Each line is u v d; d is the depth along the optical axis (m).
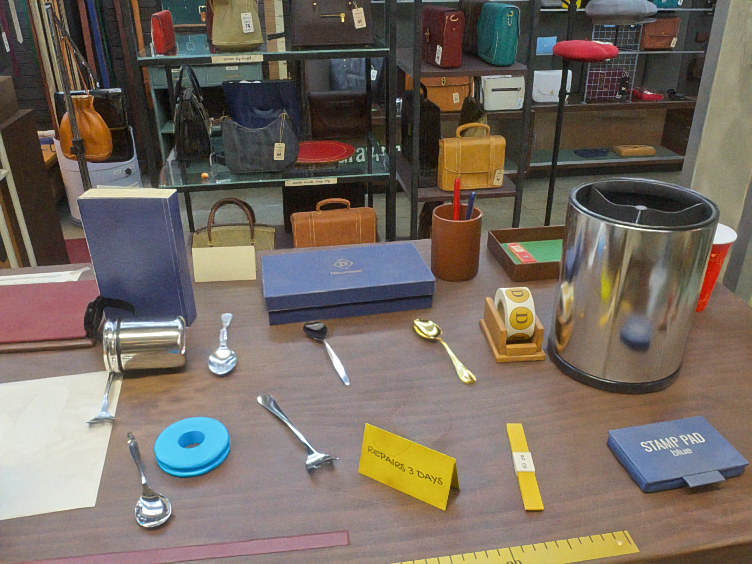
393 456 0.563
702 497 0.550
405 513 0.541
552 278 0.925
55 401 0.680
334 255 0.901
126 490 0.566
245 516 0.539
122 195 0.742
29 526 0.528
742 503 0.543
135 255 0.770
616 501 0.549
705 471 0.556
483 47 2.244
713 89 1.011
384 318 0.832
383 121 3.738
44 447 0.615
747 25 0.921
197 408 0.670
